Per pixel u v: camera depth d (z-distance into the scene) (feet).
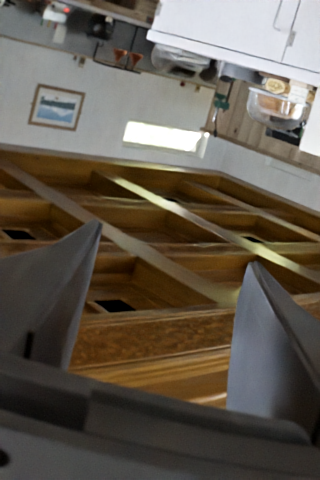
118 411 0.248
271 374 0.397
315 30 7.615
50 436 0.206
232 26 8.293
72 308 0.408
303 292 21.176
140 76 29.394
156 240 22.605
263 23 8.033
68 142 27.199
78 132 27.488
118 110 28.917
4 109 24.296
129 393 0.257
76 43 26.170
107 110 28.431
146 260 17.860
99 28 25.057
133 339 11.104
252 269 0.509
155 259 18.214
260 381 0.414
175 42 8.801
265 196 32.241
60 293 0.341
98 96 27.845
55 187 25.163
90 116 27.784
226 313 13.873
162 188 30.938
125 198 26.062
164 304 16.885
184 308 14.225
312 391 0.330
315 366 0.349
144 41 28.975
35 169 25.091
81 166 26.904
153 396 0.261
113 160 28.594
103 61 27.496
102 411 0.244
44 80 25.458
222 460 0.237
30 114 25.260
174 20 8.870
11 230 17.934
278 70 7.826
